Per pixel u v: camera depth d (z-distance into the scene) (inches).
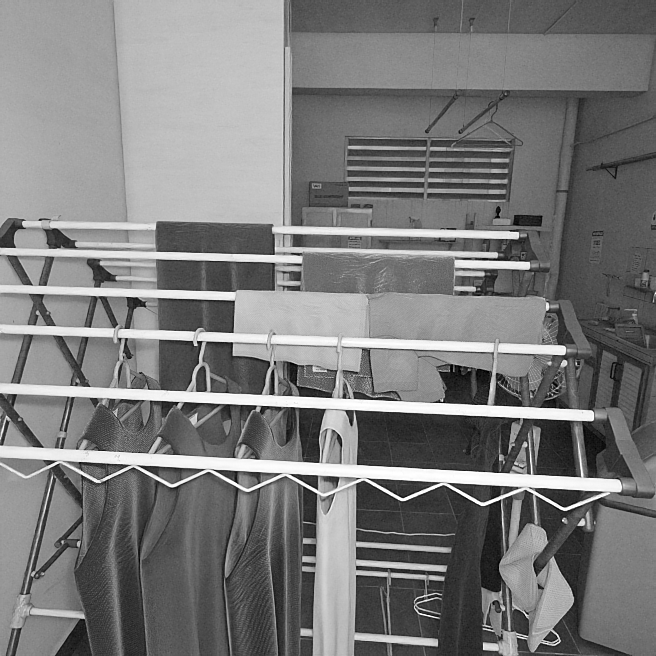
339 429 29.79
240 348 36.41
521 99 198.66
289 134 82.23
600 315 169.98
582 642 75.70
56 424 66.53
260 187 83.16
